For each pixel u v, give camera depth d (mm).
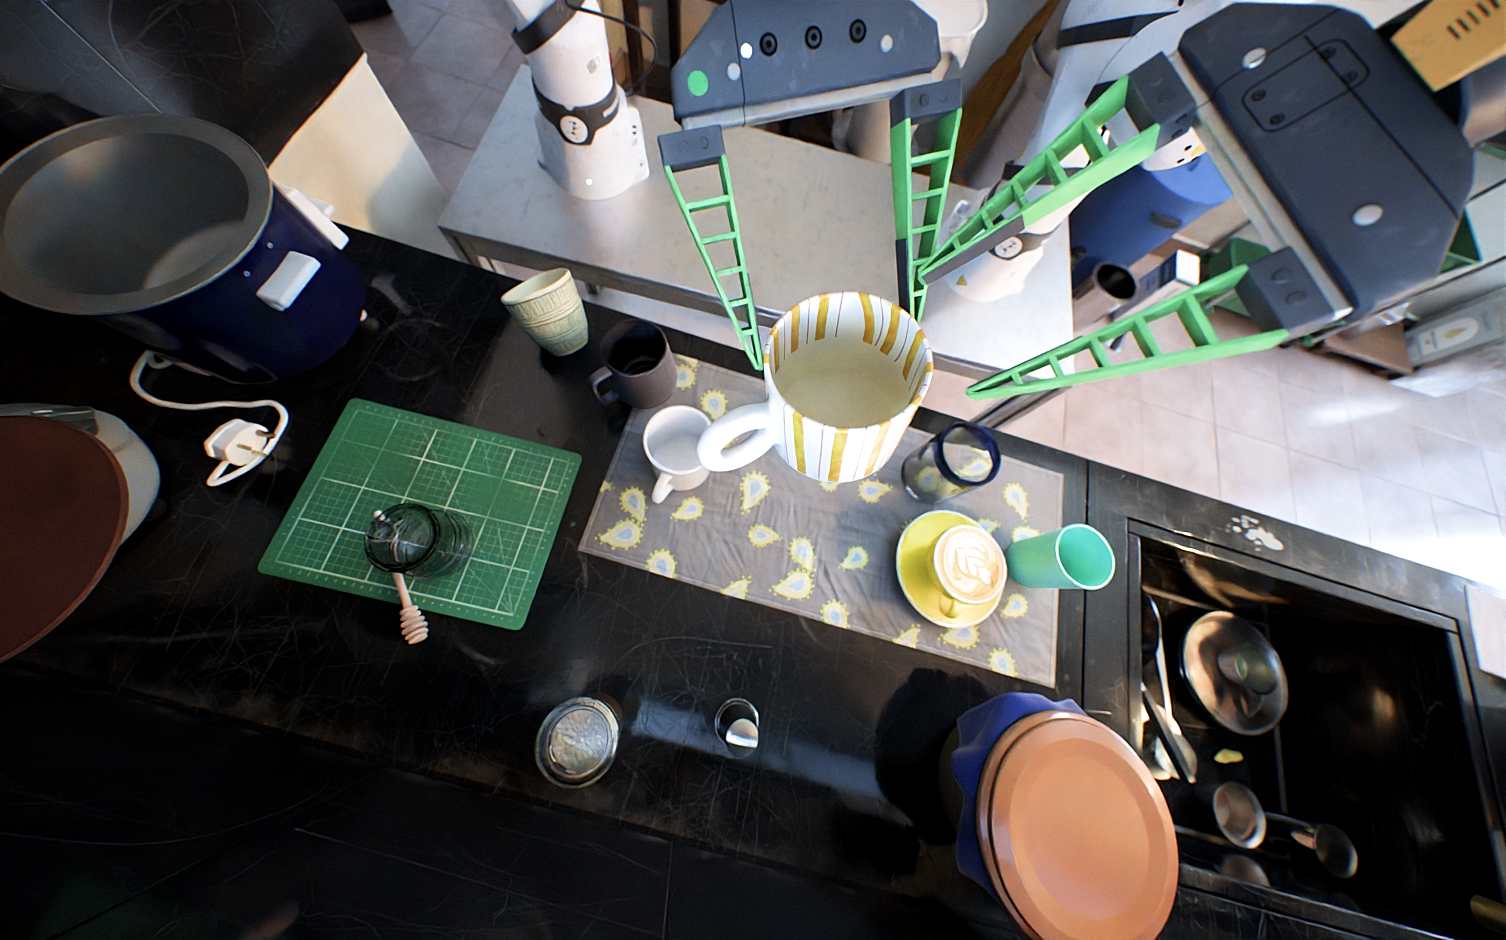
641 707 516
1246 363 1842
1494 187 1437
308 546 517
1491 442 1891
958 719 503
